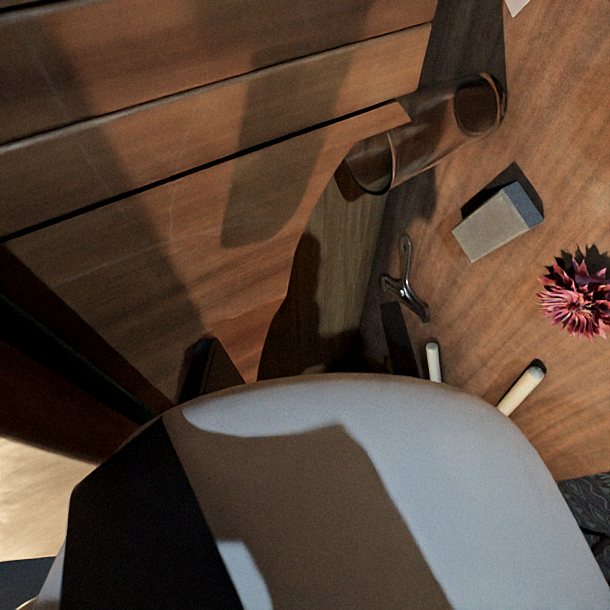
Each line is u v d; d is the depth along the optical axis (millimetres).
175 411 53
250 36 51
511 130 358
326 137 71
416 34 64
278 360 856
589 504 1750
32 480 65
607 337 364
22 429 55
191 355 104
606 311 341
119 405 102
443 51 385
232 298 94
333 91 64
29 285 61
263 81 56
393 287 696
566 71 294
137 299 77
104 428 83
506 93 346
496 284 467
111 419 90
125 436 94
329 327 870
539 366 463
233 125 59
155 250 70
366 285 805
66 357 77
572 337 400
